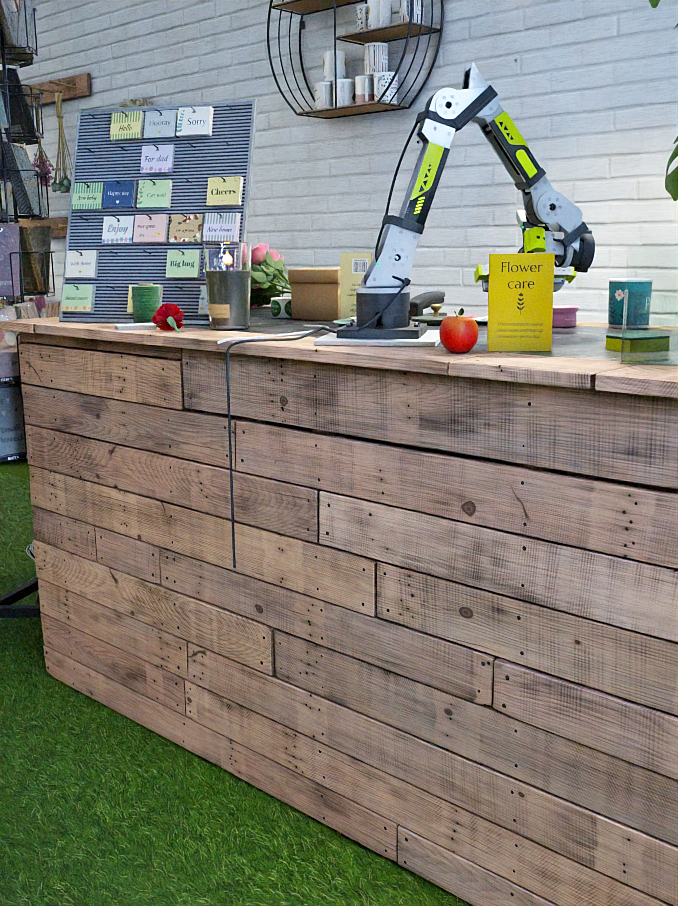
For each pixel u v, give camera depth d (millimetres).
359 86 3187
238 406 1767
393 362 1460
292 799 1847
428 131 1599
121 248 2150
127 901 1604
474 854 1551
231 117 2076
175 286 2062
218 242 2067
